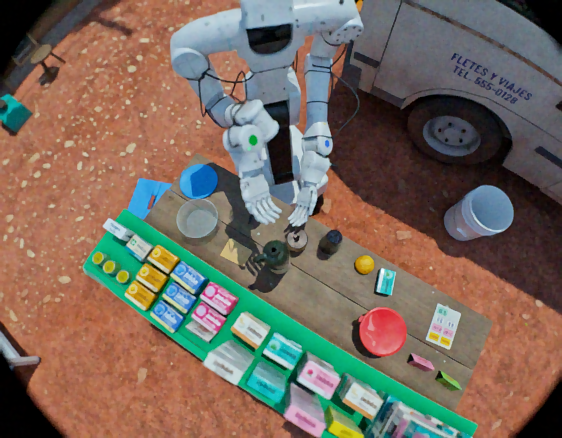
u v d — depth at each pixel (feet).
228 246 3.728
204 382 5.404
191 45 2.230
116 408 5.208
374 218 6.425
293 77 3.181
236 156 2.405
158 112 7.444
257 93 3.087
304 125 7.224
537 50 3.318
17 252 6.263
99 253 2.963
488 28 3.536
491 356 5.429
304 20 2.257
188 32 2.181
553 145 4.384
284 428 5.123
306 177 3.362
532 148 4.744
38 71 8.202
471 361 3.240
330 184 6.705
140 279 2.876
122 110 7.495
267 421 5.172
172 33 8.420
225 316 2.879
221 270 3.647
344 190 6.653
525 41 3.340
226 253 3.699
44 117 7.540
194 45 2.232
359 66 5.534
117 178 6.839
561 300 5.716
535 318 5.633
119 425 5.098
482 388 5.232
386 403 2.371
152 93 7.647
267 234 3.790
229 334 2.823
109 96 7.676
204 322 2.770
